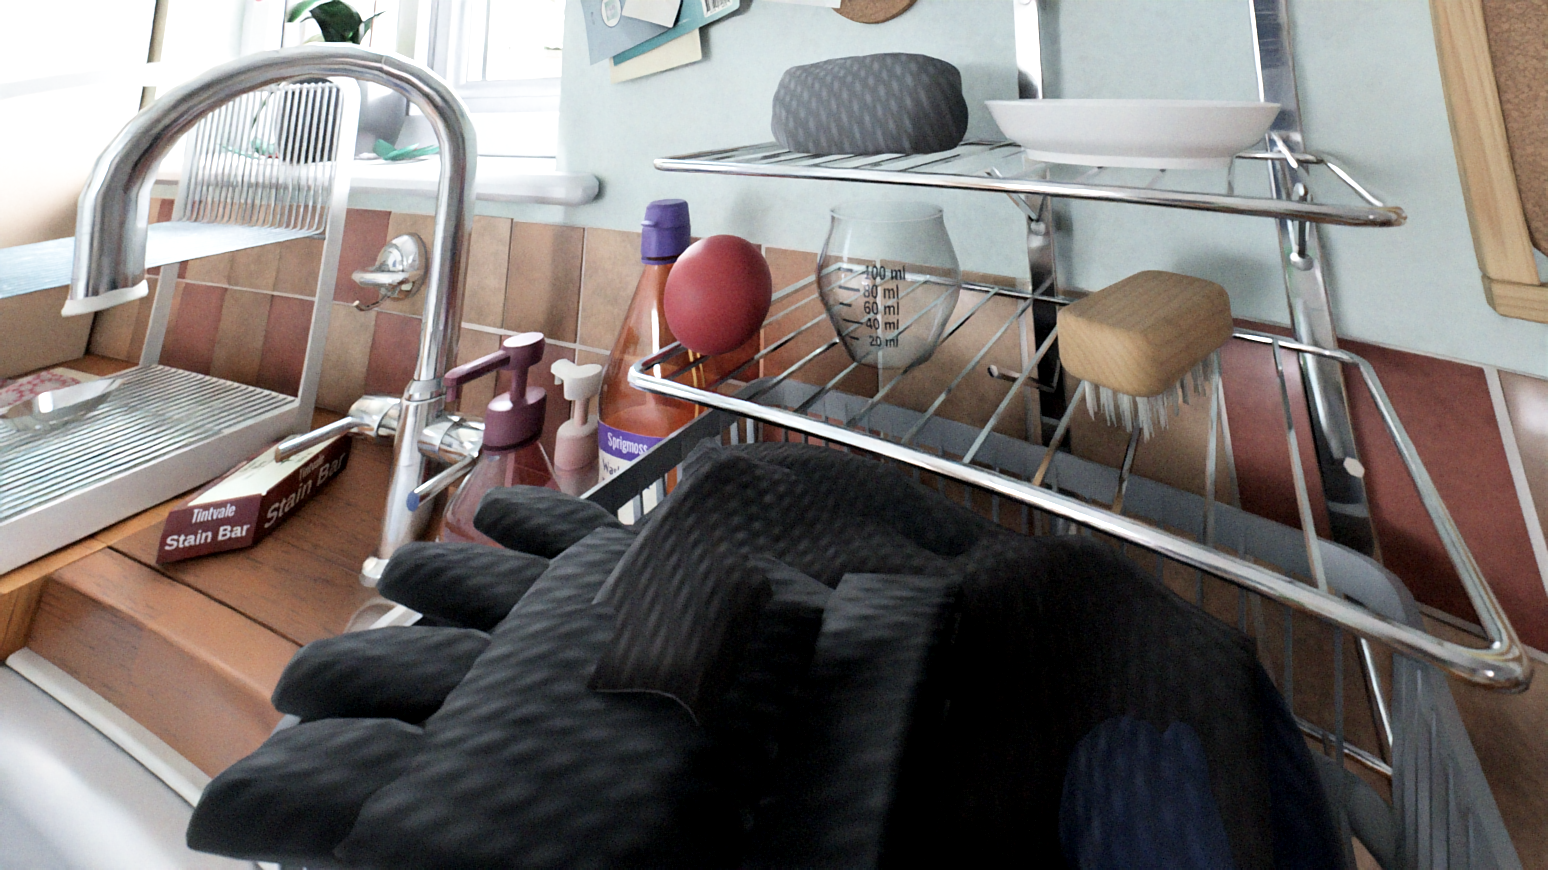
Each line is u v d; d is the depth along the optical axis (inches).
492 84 34.61
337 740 8.57
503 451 16.83
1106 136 10.34
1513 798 12.40
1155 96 15.65
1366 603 11.73
